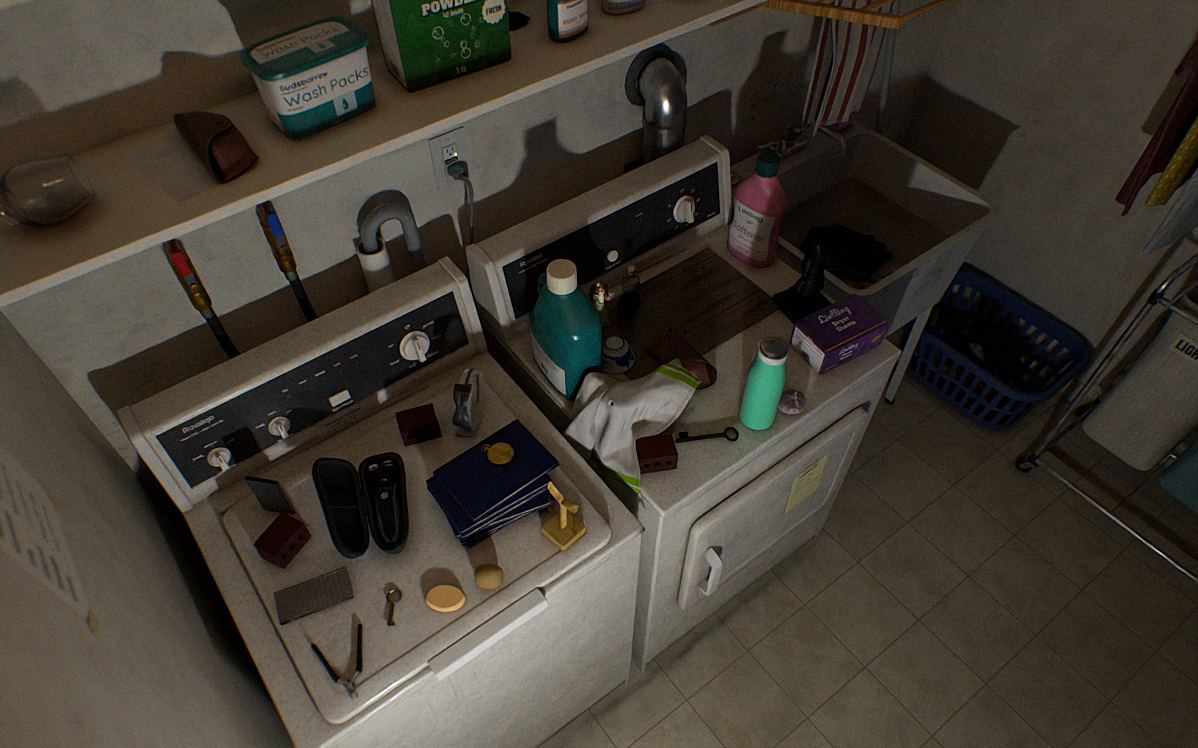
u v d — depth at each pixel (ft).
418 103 4.319
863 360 5.698
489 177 5.850
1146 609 7.625
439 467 4.762
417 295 5.275
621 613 5.681
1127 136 7.393
